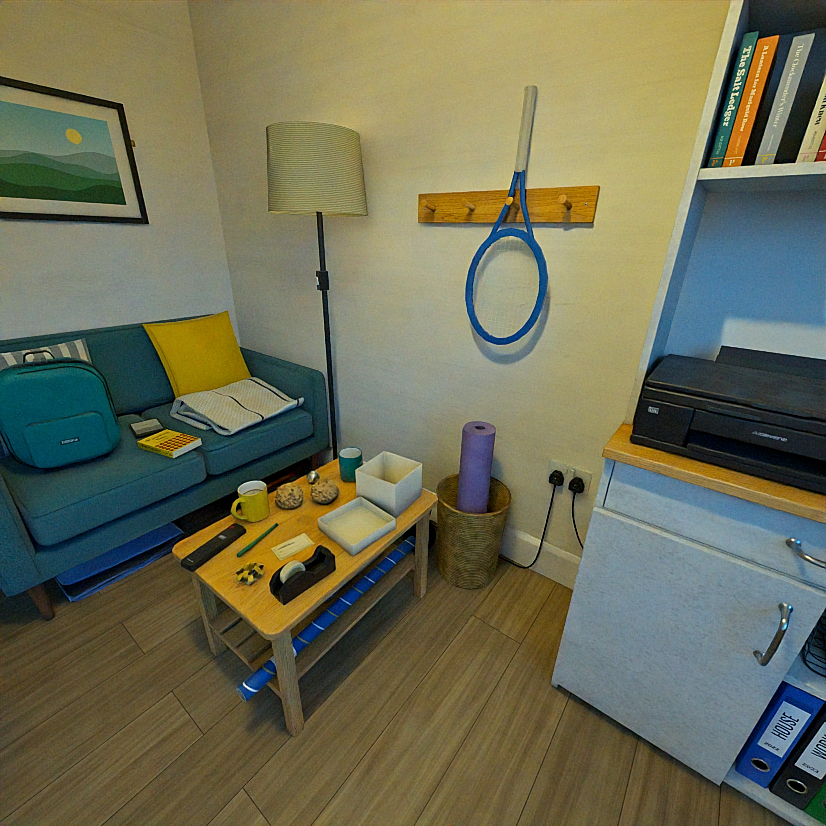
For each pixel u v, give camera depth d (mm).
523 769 1003
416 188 1421
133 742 1035
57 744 1027
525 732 1078
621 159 1043
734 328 1011
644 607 920
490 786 970
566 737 1069
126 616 1372
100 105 1670
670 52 927
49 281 1705
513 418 1471
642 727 1024
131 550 1562
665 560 858
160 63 1805
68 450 1361
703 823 917
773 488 722
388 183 1483
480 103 1207
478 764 1010
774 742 884
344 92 1477
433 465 1788
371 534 1102
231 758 1009
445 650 1287
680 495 819
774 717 868
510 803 941
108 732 1054
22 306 1660
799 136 827
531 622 1389
